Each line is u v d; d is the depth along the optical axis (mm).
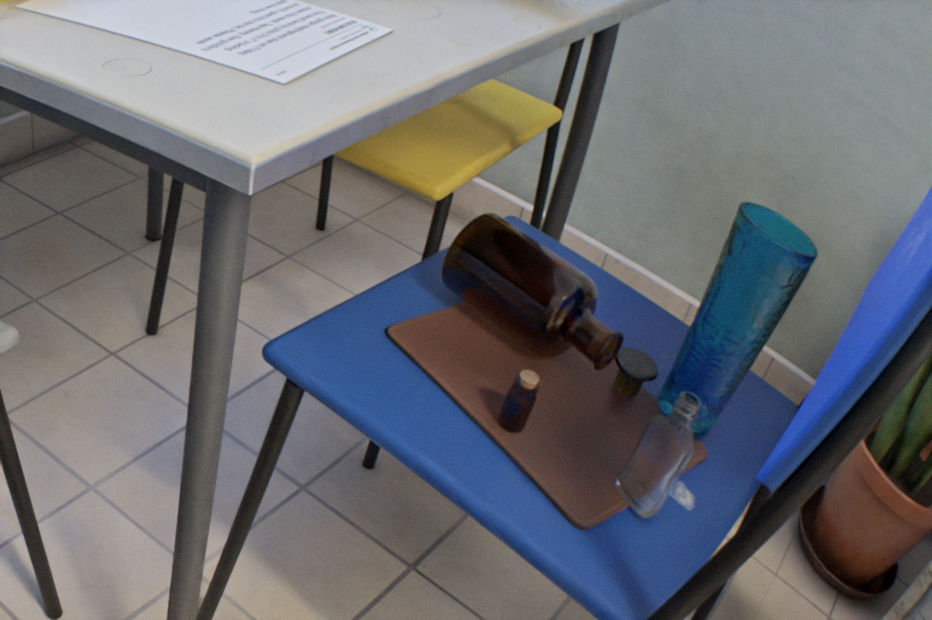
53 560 1189
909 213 982
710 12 1111
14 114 1828
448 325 799
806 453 410
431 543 1198
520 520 648
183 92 495
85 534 1218
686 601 526
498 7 648
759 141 1166
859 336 429
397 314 815
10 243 1681
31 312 1538
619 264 1513
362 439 1333
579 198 1518
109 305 1549
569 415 719
